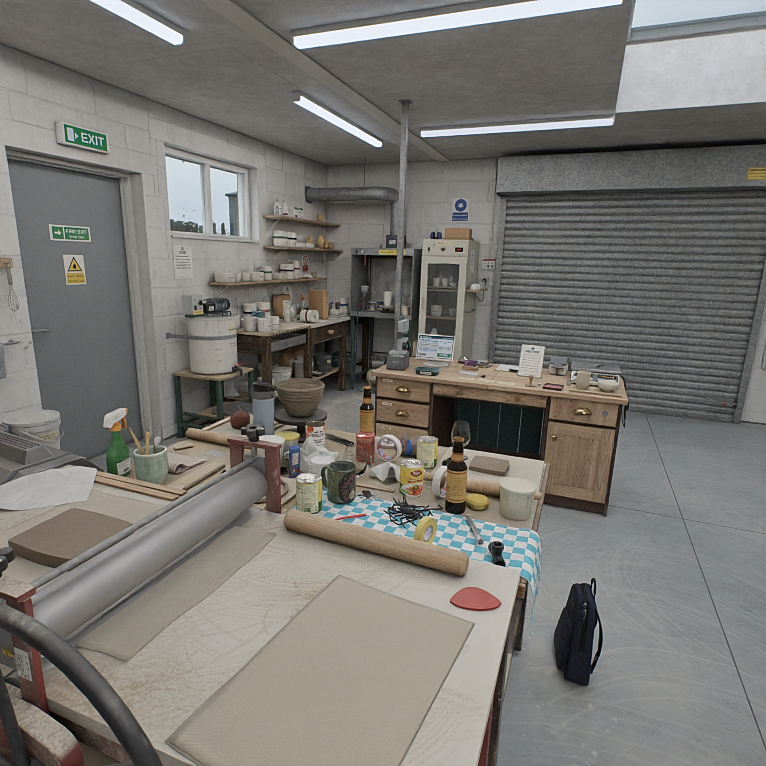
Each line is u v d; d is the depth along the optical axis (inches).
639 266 204.35
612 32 97.15
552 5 82.93
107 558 36.51
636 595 95.72
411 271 235.17
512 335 228.45
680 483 145.48
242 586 41.14
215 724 28.89
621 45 102.80
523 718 69.35
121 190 150.01
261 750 27.44
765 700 73.43
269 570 43.31
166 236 159.21
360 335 258.52
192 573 42.55
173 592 40.12
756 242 188.69
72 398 143.73
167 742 27.87
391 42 104.03
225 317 161.87
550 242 214.56
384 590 41.10
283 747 27.65
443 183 227.56
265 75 125.07
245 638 35.59
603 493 123.35
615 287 209.06
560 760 63.69
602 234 206.70
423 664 33.58
